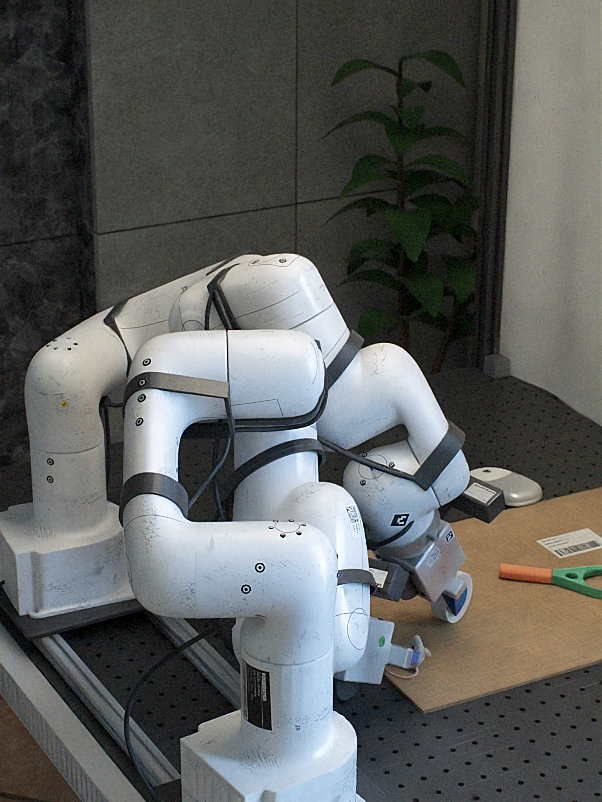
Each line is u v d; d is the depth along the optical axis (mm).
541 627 1906
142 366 1536
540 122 2428
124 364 1891
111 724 1703
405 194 3124
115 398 3403
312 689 1475
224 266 1791
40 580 1862
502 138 2480
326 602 1450
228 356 1543
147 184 3278
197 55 3238
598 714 1755
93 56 3136
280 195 3432
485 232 2528
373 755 1687
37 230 3308
